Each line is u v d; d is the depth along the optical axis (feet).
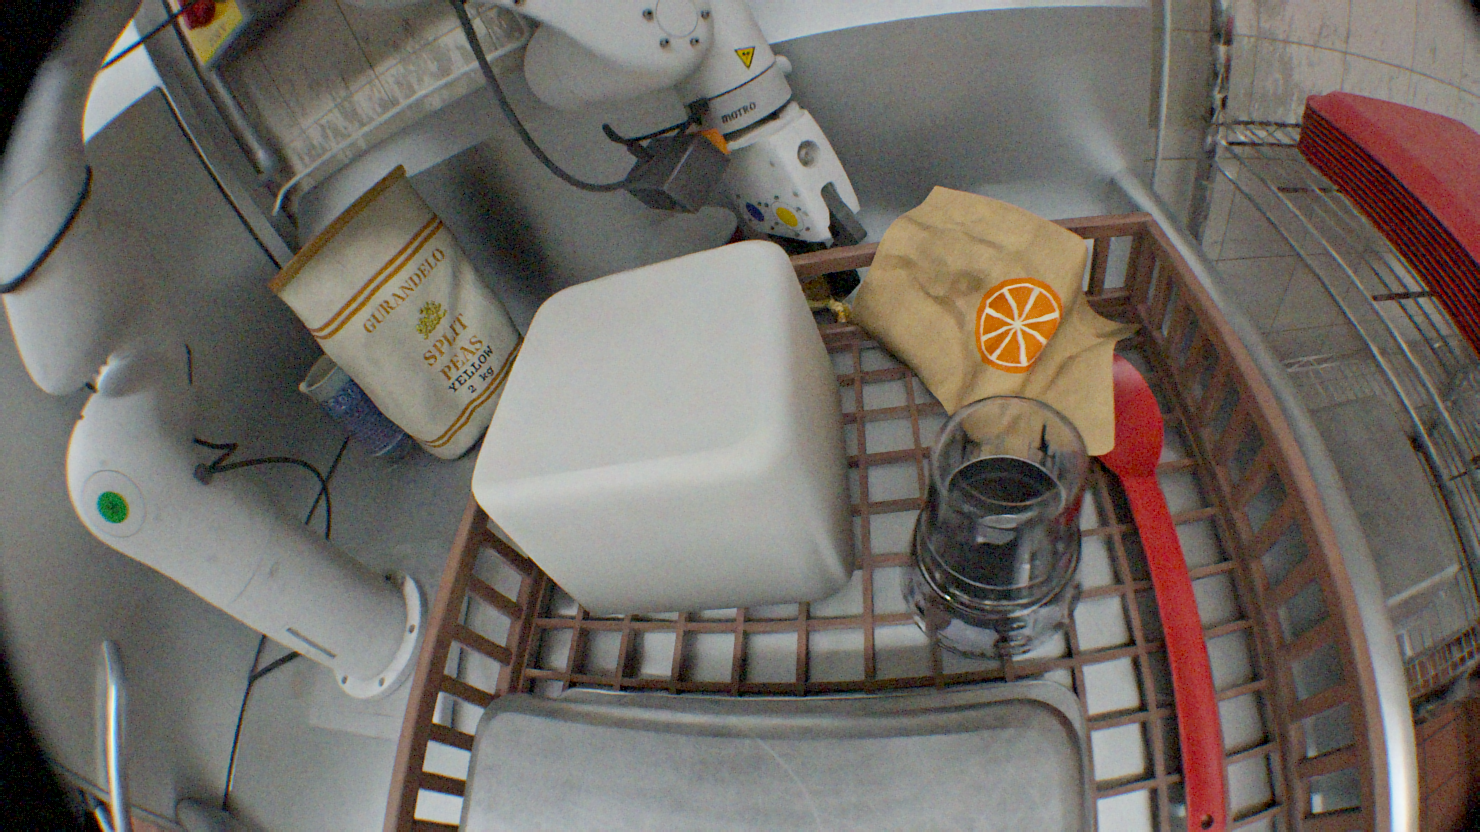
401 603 1.271
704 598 1.093
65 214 0.353
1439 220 0.595
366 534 1.633
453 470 1.709
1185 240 1.205
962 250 1.224
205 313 1.361
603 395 0.951
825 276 1.534
